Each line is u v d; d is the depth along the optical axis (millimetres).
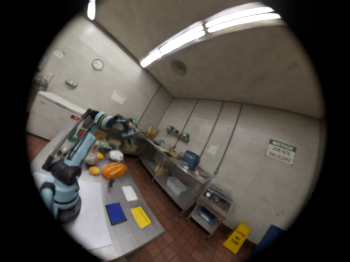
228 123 2136
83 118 247
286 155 1133
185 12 828
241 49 995
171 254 596
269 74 1045
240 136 1848
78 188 199
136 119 3076
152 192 1705
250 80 1391
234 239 837
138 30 1367
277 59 770
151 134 3327
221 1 531
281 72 873
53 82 1095
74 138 602
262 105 1727
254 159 1499
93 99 1933
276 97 1298
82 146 231
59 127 1125
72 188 179
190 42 1254
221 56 1294
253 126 1742
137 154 2803
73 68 1339
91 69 1657
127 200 430
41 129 847
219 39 1032
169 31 1229
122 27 1346
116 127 2098
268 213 924
